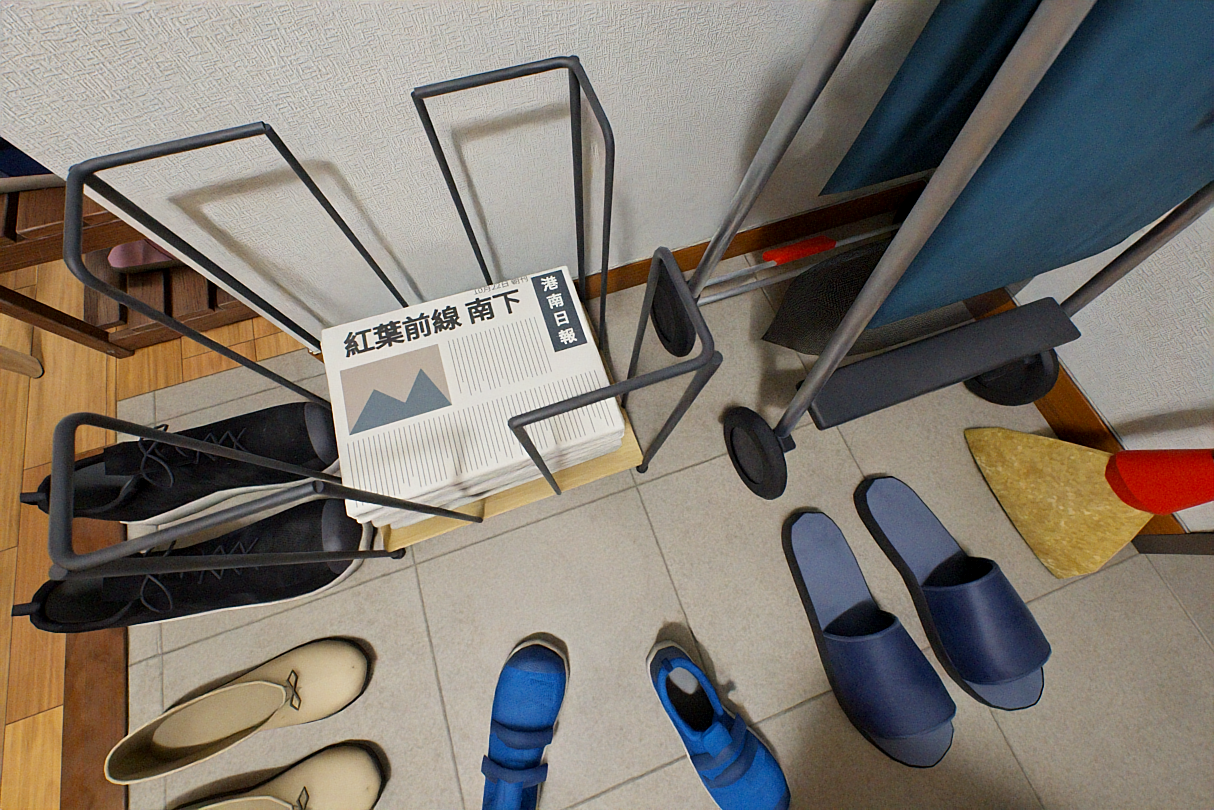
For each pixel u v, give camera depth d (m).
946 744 0.471
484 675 0.511
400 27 0.288
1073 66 0.197
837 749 0.494
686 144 0.465
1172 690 0.519
